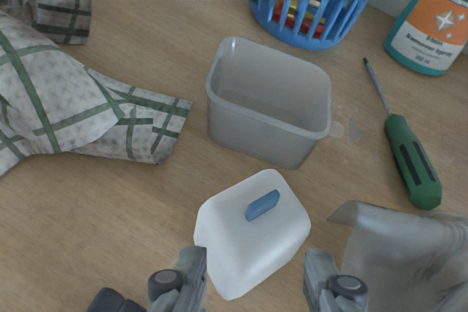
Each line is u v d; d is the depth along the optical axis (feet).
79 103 0.737
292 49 1.330
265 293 0.767
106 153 0.776
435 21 1.299
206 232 0.667
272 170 0.763
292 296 0.777
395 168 1.087
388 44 1.457
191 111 1.027
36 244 0.716
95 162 0.857
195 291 0.448
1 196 0.756
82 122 0.747
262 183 0.726
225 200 0.684
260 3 1.301
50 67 0.708
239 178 0.929
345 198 0.972
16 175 0.791
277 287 0.781
